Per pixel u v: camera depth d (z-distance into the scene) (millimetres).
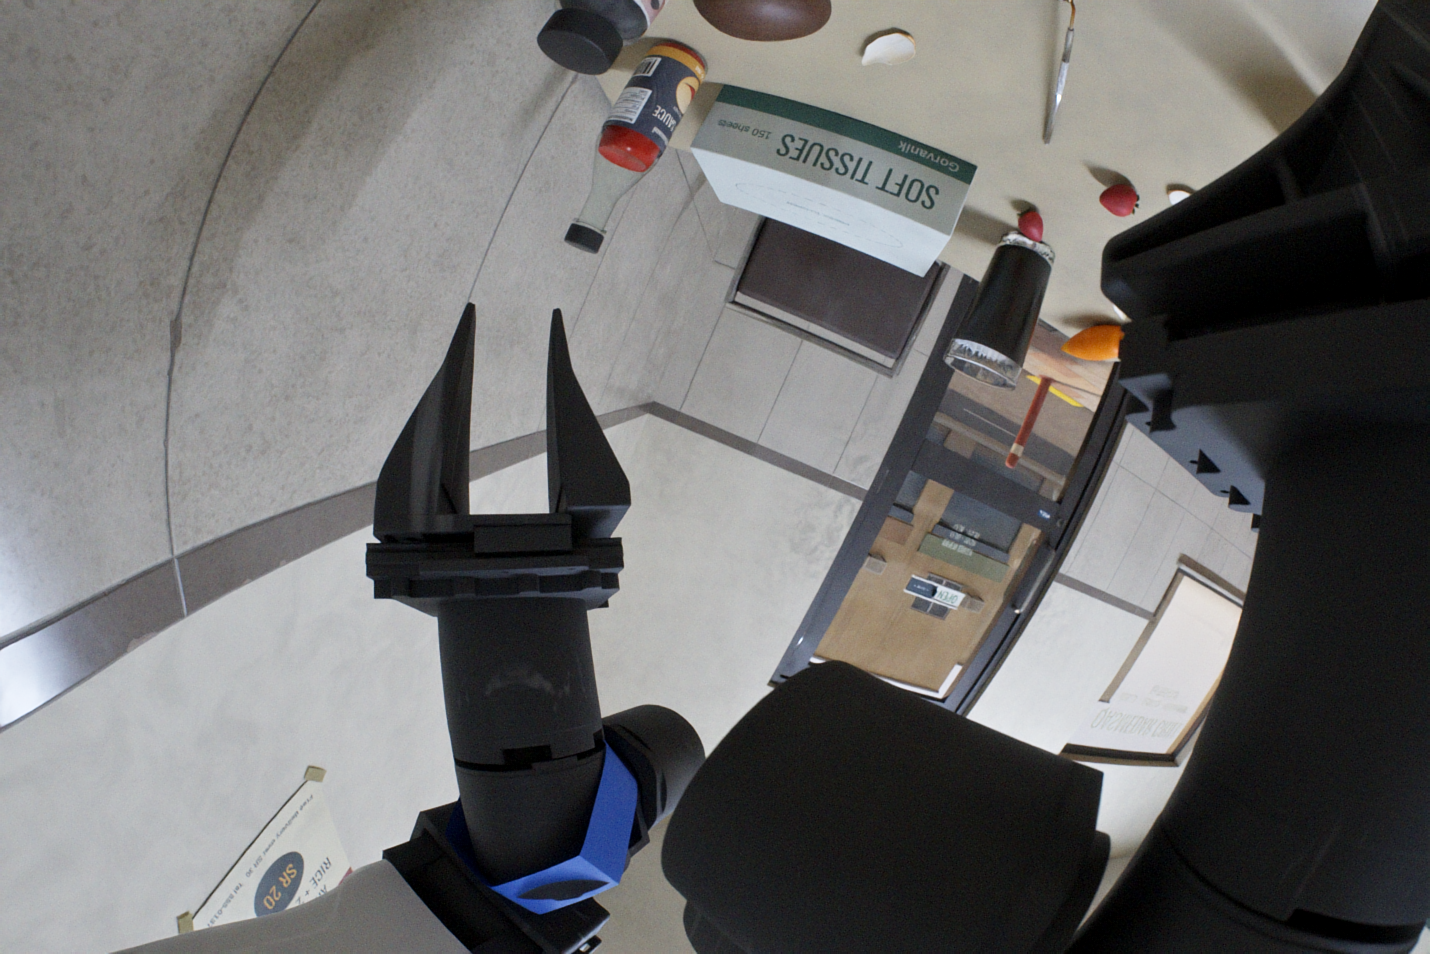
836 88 287
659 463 1698
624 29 210
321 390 252
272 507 229
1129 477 1745
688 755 194
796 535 1757
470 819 109
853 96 289
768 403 1666
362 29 126
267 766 217
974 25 171
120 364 72
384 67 163
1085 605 1855
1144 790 2193
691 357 1632
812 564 1779
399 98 193
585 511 141
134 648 84
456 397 131
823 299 876
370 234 239
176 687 120
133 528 95
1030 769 51
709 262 1511
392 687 471
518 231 424
